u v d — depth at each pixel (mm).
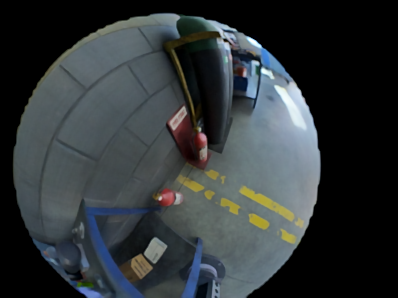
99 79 149
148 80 275
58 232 149
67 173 195
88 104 172
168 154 658
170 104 443
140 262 457
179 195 725
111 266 123
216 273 313
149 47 158
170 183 902
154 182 667
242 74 886
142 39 109
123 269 370
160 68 269
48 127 94
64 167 181
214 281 235
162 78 312
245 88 718
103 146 283
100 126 242
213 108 499
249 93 719
